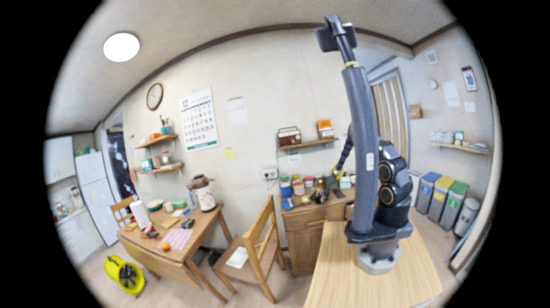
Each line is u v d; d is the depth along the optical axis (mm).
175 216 899
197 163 1109
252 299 658
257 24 809
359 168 223
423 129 1059
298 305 563
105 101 753
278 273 932
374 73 1788
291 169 1083
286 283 805
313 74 951
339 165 731
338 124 1009
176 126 1061
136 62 636
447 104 547
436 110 754
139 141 1106
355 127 215
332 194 822
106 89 605
